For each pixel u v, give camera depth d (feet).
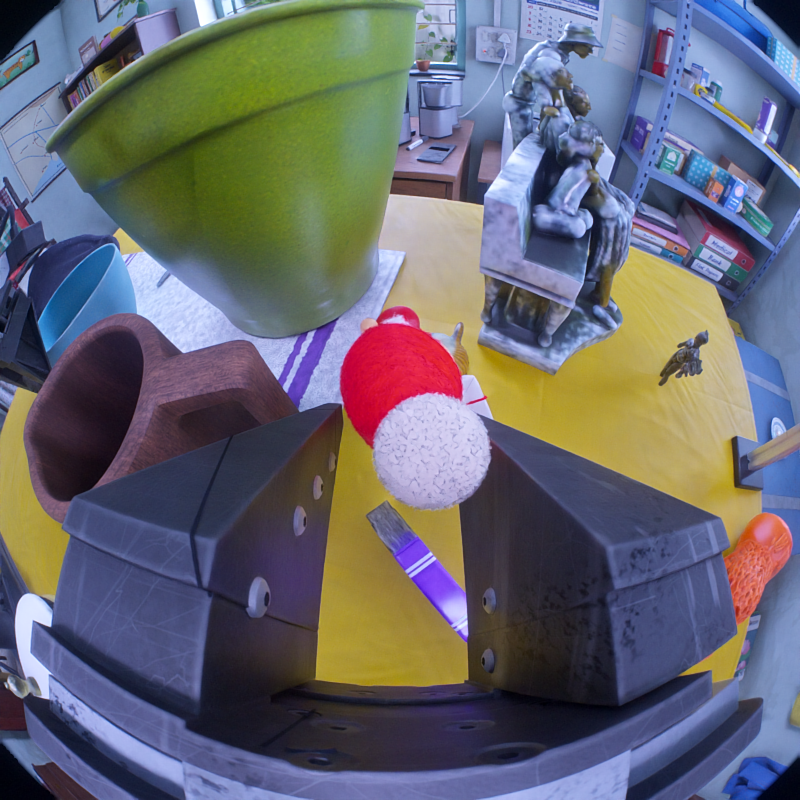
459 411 0.176
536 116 2.756
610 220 0.700
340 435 0.378
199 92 0.239
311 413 0.306
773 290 2.355
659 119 1.655
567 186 0.640
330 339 1.034
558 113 0.564
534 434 0.879
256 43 0.209
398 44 0.346
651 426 0.862
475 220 1.310
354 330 1.044
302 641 0.184
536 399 0.925
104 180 0.300
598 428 0.874
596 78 2.087
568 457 0.206
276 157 0.424
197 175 0.380
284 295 0.807
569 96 0.580
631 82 1.886
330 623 0.687
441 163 2.473
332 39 0.261
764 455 0.638
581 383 0.940
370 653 0.650
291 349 1.026
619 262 0.803
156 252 0.555
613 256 0.789
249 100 0.294
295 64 0.274
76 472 0.370
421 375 0.255
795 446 0.484
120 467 0.280
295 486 0.188
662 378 0.896
